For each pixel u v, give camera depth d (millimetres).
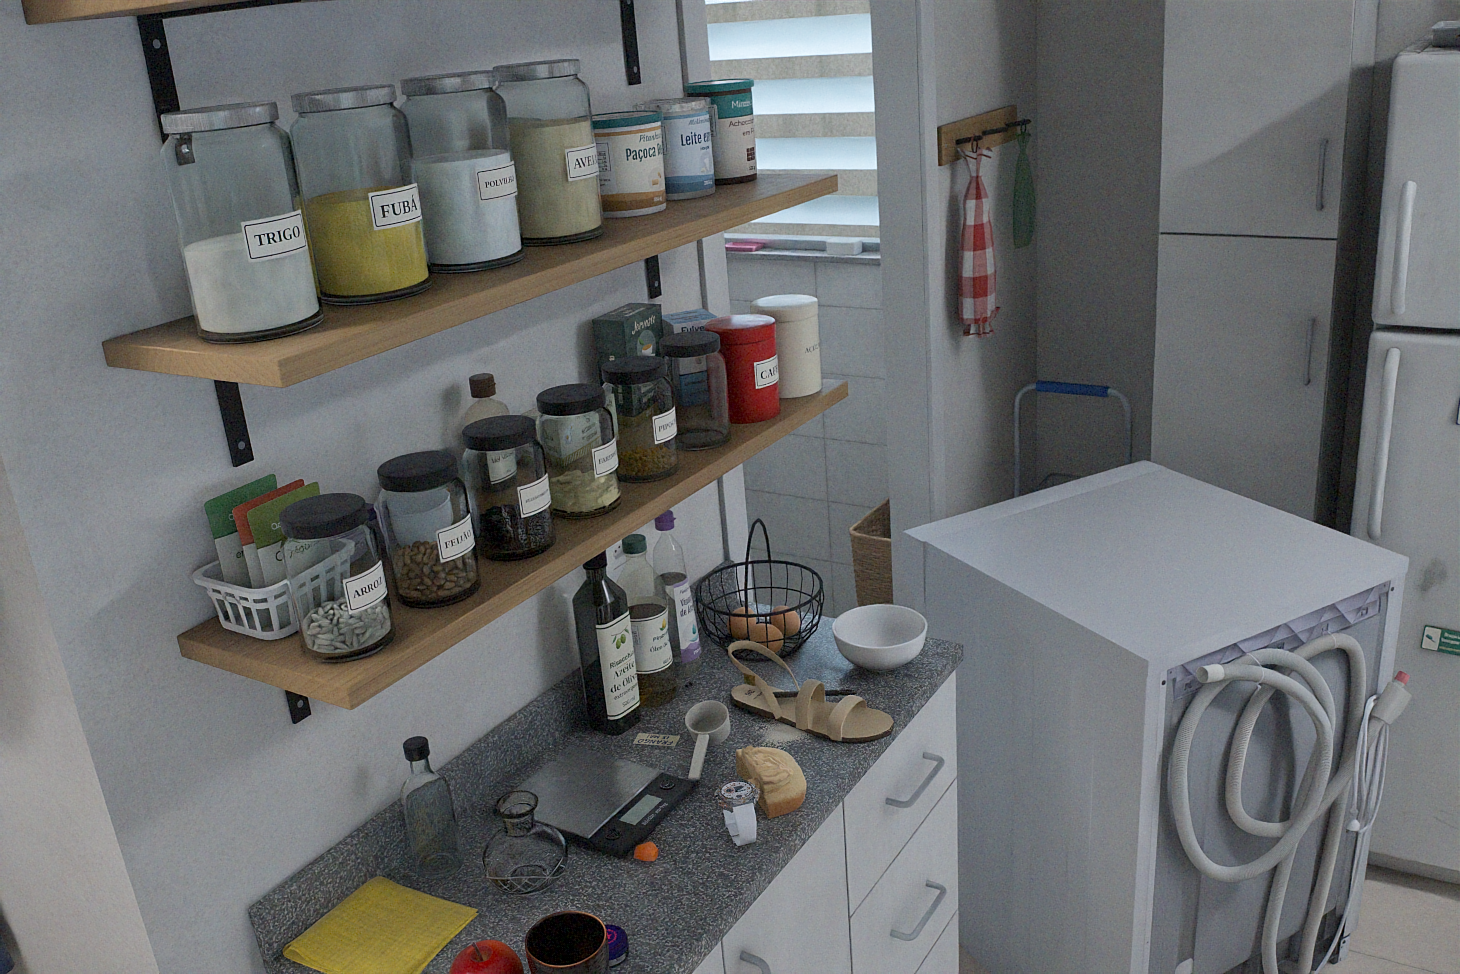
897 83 2583
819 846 1637
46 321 1110
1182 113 2599
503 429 1347
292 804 1421
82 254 1131
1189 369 2775
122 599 1210
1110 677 2001
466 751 1646
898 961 1934
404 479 1230
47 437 1125
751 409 1741
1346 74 2415
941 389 2828
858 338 3642
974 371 3017
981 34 2806
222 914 1355
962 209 2834
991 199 2974
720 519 2126
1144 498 2497
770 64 4814
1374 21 2654
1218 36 2511
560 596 1788
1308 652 2071
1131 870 2064
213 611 1301
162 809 1275
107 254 1151
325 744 1452
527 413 1644
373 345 1113
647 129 1544
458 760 1627
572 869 1515
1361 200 2794
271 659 1199
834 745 1723
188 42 1191
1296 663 2036
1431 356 2274
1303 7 2413
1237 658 2012
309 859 1452
